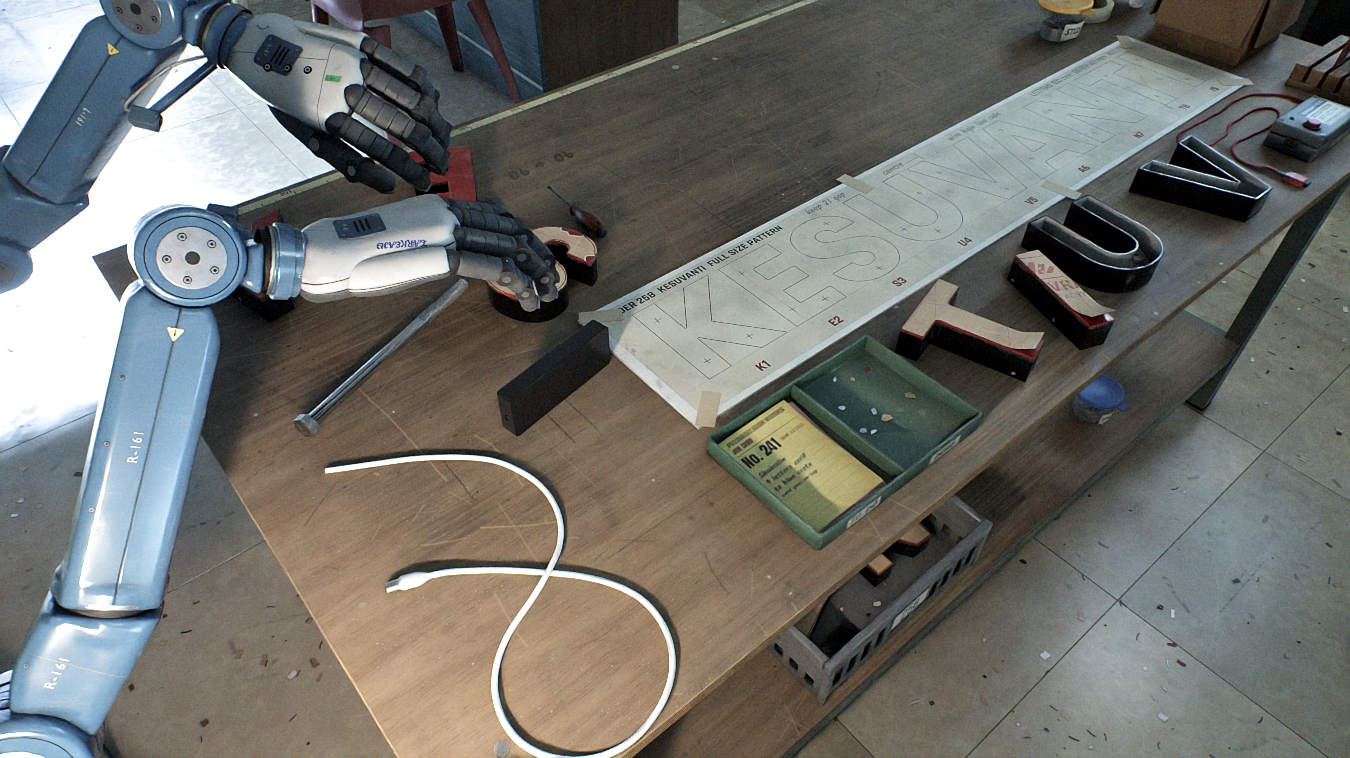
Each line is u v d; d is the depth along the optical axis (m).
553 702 0.783
